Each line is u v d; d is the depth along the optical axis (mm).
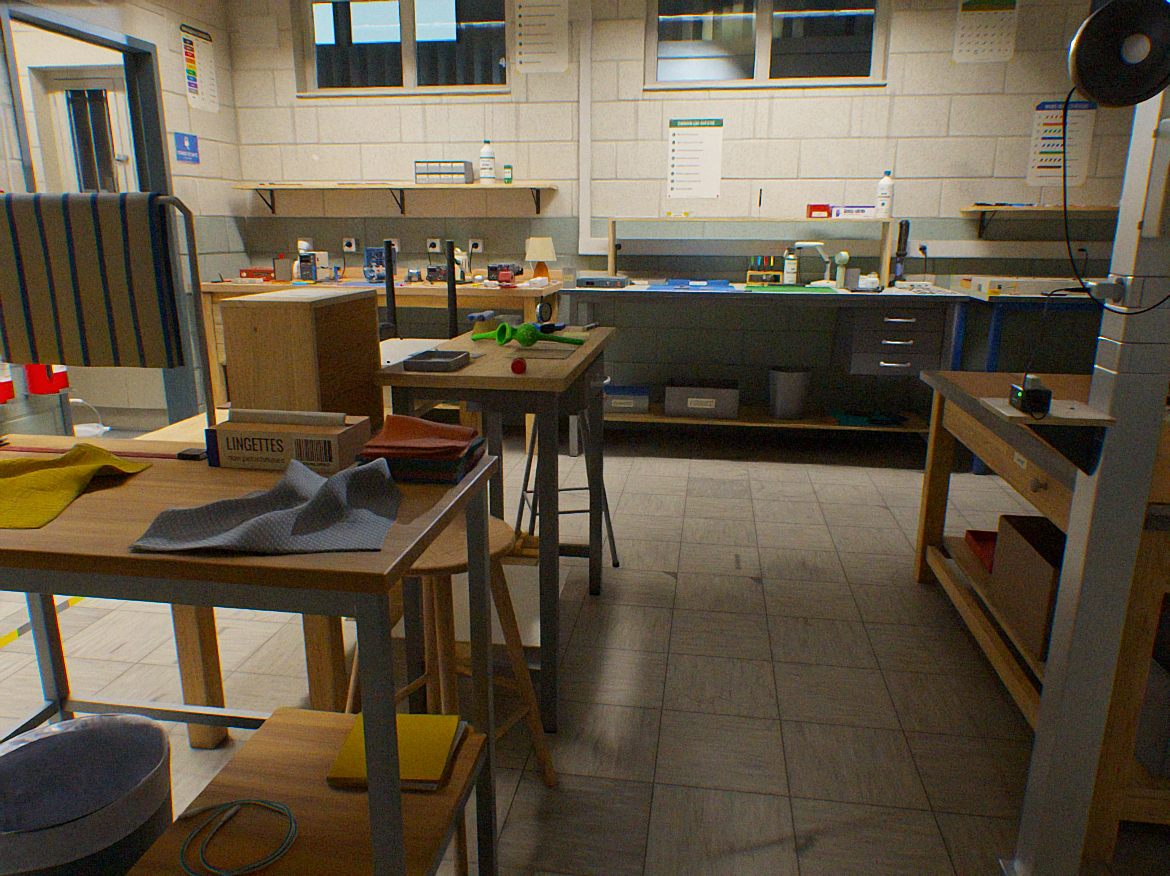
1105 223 4459
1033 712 1929
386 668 956
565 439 4912
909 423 4518
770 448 4730
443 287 4384
